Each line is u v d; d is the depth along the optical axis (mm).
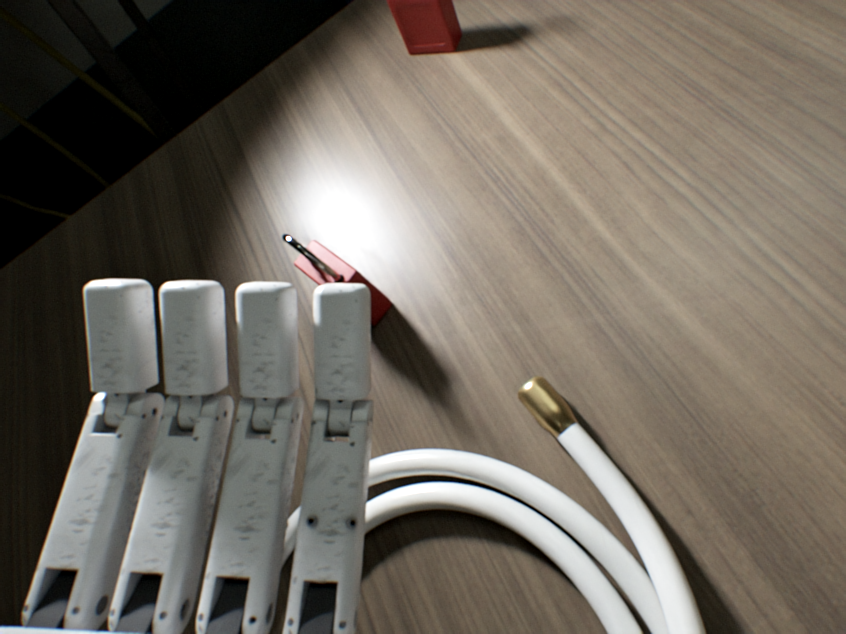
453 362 247
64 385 356
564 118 277
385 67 354
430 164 303
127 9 833
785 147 225
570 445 199
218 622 96
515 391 229
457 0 352
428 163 303
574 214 252
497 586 202
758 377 195
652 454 199
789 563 170
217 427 116
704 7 270
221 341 119
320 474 108
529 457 216
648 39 276
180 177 400
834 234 204
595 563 192
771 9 254
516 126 288
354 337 110
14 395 374
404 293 274
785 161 222
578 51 292
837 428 179
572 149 268
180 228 374
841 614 161
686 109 251
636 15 286
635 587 175
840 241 202
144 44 1131
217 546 102
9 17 758
